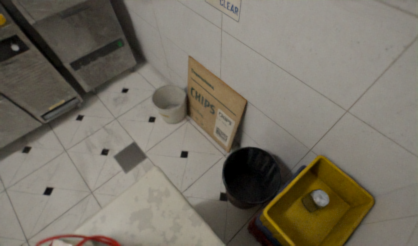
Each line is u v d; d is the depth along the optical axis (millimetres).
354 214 901
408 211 656
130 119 1885
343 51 653
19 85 1417
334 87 753
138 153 1716
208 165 1662
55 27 1437
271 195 1161
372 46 586
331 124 869
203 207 1502
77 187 1578
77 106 1928
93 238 529
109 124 1859
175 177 1614
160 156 1702
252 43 924
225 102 1381
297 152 1177
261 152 1297
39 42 1951
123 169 1646
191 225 670
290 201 1030
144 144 1758
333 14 611
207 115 1642
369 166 853
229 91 1293
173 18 1299
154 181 743
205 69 1360
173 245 642
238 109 1318
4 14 1226
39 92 1533
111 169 1648
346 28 608
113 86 2084
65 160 1688
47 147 1747
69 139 1784
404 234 591
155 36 1676
